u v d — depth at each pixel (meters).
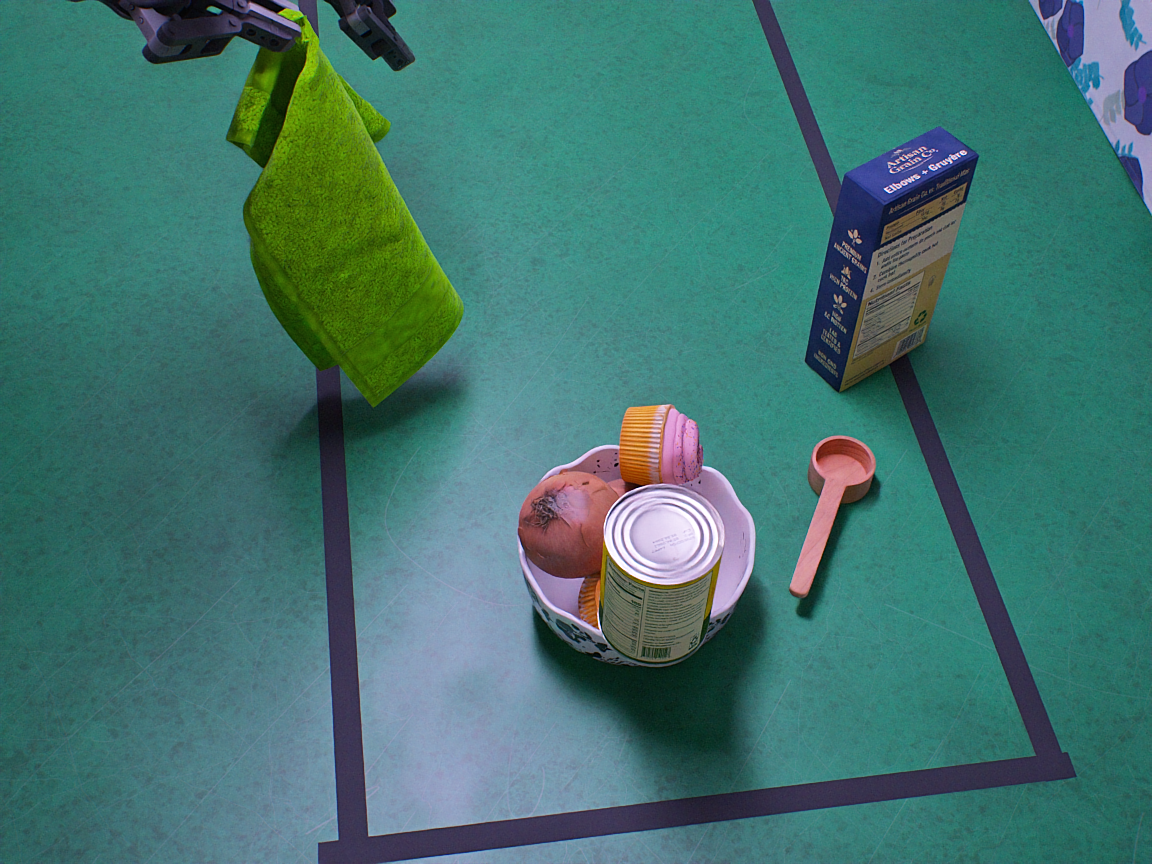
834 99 1.474
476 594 1.066
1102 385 1.241
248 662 1.018
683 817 0.964
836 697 1.030
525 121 1.421
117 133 1.372
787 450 1.173
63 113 1.386
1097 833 0.975
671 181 1.377
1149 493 1.167
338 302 1.036
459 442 1.157
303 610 1.048
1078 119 1.478
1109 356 1.264
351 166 0.971
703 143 1.416
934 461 1.175
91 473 1.115
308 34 0.902
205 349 1.204
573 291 1.274
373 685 1.013
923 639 1.065
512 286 1.273
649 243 1.320
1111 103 1.448
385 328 1.083
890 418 1.202
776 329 1.260
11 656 1.010
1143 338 1.280
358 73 1.453
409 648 1.034
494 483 1.133
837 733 1.011
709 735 1.004
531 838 0.948
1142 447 1.198
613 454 1.072
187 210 1.310
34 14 1.482
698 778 0.983
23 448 1.127
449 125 1.410
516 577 1.078
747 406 1.201
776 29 1.545
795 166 1.402
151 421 1.152
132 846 0.928
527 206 1.342
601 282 1.284
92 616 1.034
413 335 1.109
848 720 1.018
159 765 0.965
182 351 1.201
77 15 1.486
